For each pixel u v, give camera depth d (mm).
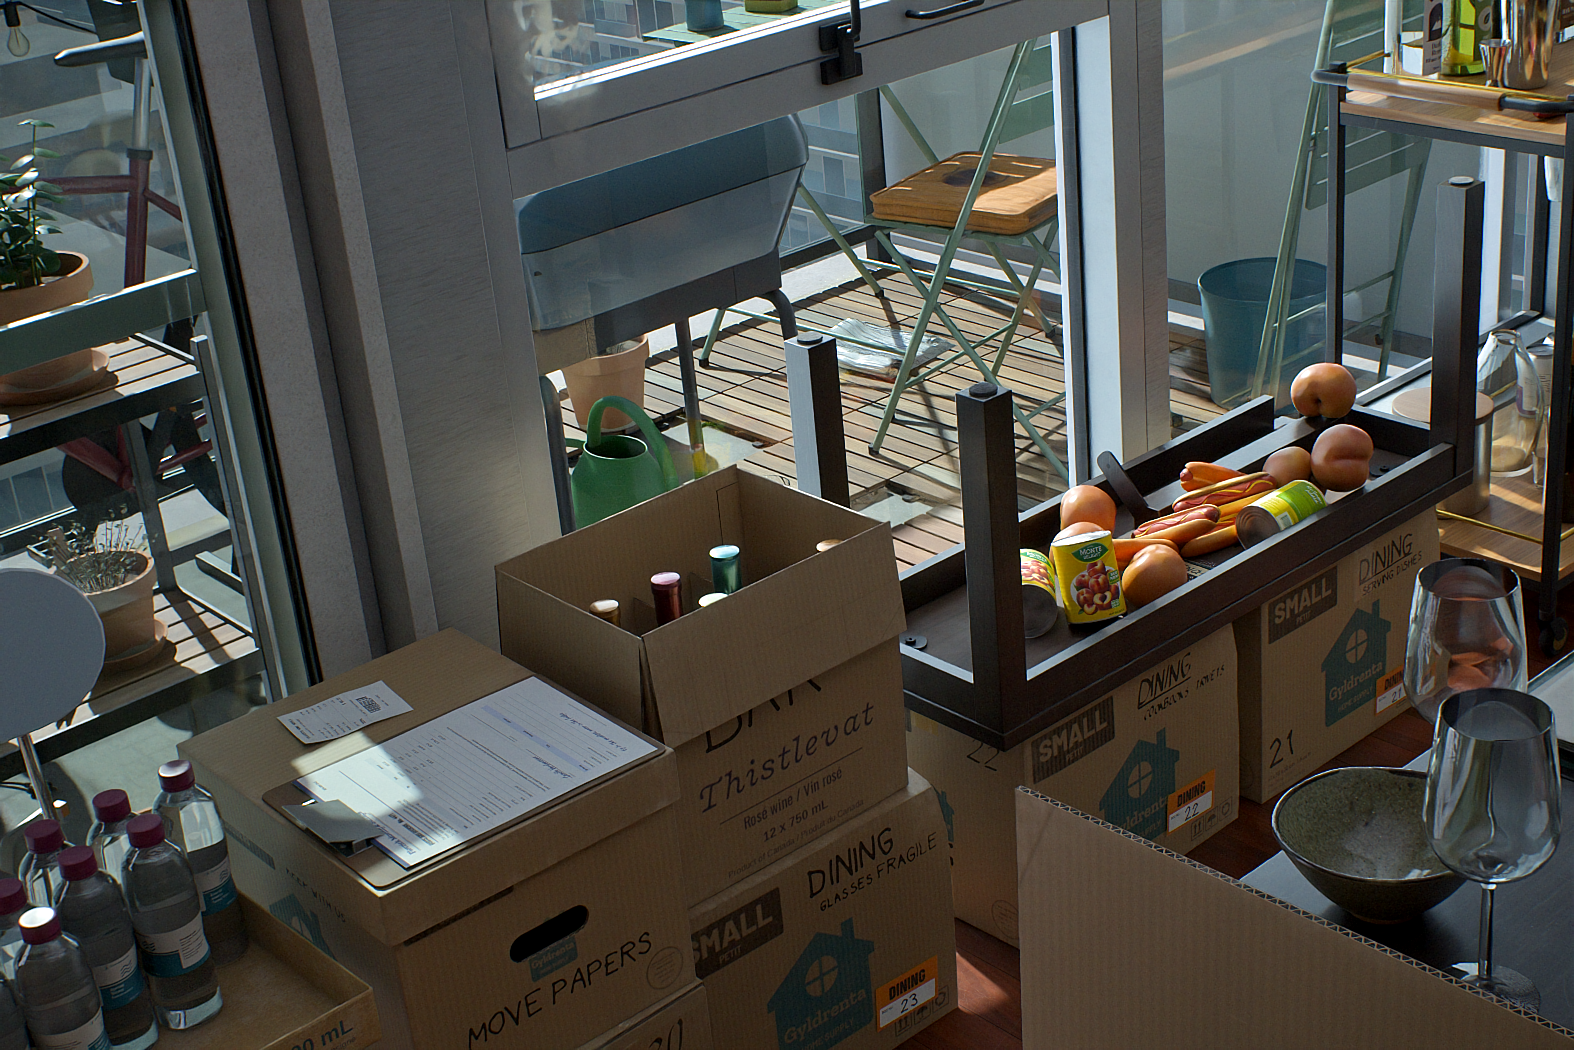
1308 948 1177
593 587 2486
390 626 2497
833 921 2481
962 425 2440
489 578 2529
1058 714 2632
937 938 2610
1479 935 1457
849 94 2734
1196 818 2918
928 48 2803
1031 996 1366
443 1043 2040
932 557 2903
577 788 2071
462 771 2117
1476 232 2968
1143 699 2766
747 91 2625
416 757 2150
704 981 2372
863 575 2386
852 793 2475
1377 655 3109
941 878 2586
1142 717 2774
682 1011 2222
